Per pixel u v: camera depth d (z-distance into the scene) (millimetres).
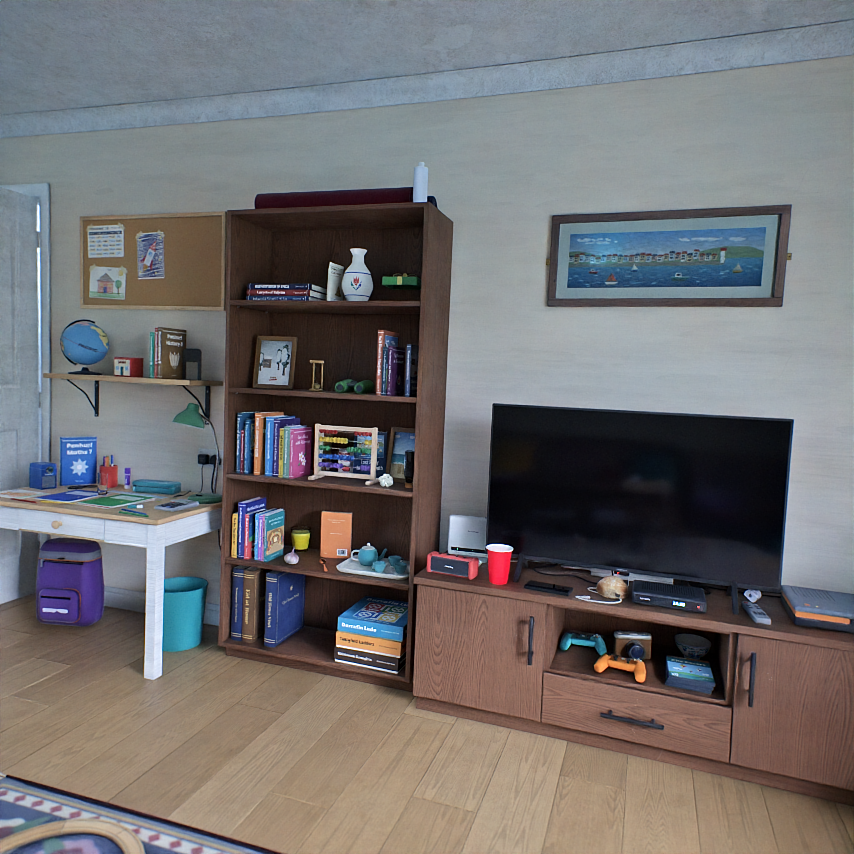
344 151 2778
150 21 2302
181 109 2991
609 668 2225
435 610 2301
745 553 2147
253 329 2787
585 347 2507
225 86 2781
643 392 2450
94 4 2219
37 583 3015
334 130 2788
